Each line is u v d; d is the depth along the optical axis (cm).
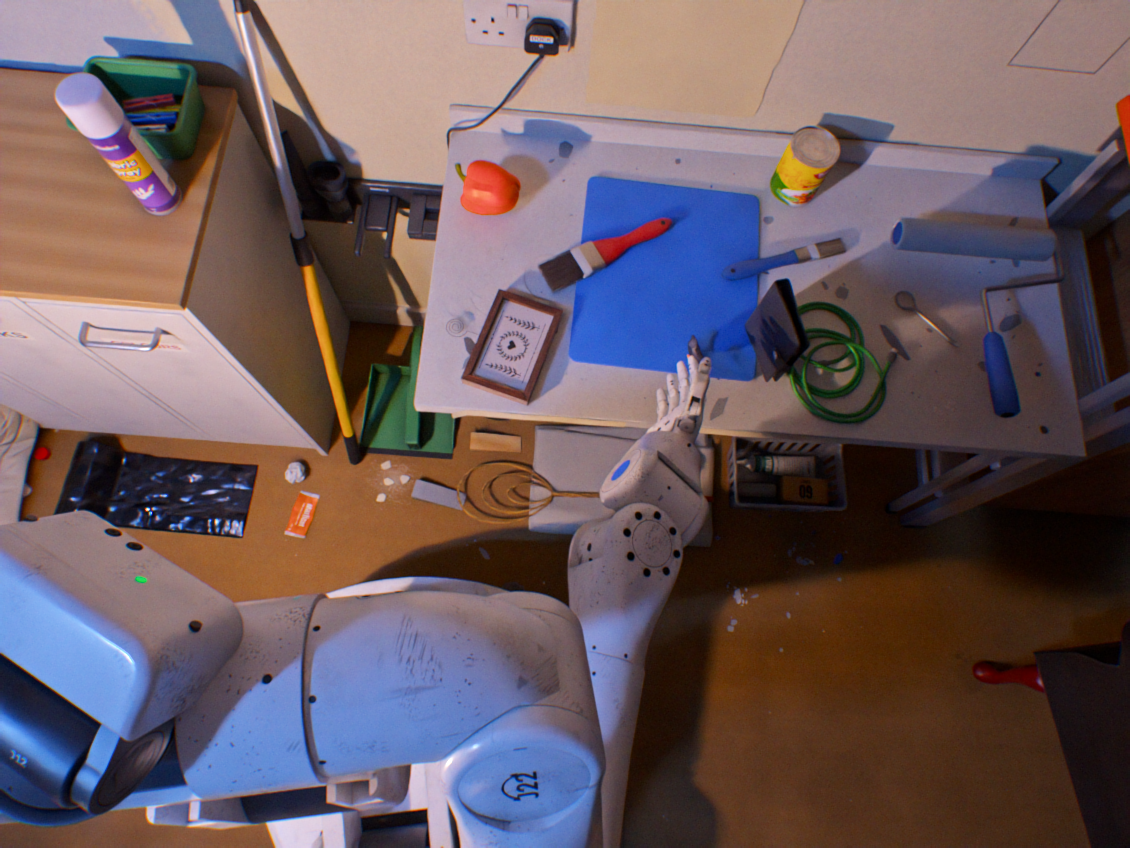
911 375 112.6
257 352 135.5
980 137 118.5
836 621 178.8
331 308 179.2
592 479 185.0
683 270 115.9
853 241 119.6
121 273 105.2
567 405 108.5
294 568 176.8
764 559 182.7
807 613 179.1
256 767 38.3
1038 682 155.3
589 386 109.6
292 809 76.4
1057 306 117.6
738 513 186.1
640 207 119.1
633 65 108.8
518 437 189.2
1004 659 177.9
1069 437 110.6
